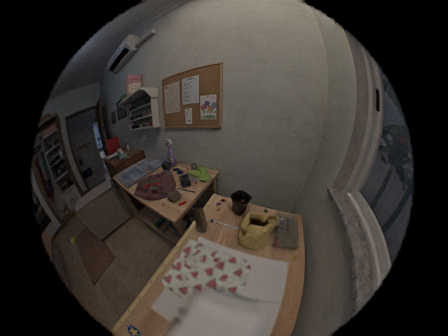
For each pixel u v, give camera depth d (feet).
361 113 0.507
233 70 1.657
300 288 0.728
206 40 1.314
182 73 1.953
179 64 1.849
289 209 2.811
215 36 1.206
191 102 2.322
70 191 2.715
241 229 1.585
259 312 0.236
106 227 2.869
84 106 2.905
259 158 2.480
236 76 1.717
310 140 1.797
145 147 3.981
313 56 0.811
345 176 1.008
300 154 2.034
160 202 1.947
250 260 1.014
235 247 1.408
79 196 3.522
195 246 1.155
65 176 2.616
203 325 0.175
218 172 3.000
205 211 1.996
